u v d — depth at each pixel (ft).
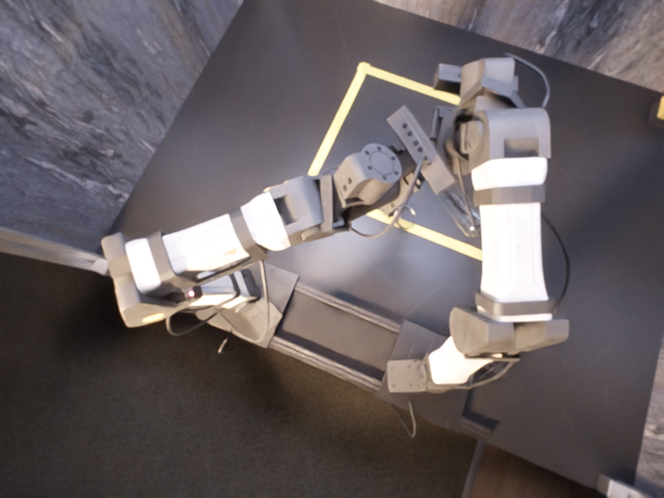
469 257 2.815
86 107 2.299
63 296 5.235
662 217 2.872
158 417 4.826
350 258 2.825
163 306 1.354
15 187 2.064
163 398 4.883
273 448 4.717
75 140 2.314
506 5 2.971
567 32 2.981
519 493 4.557
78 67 2.148
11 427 4.820
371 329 2.693
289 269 2.810
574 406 2.547
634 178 2.955
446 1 3.145
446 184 1.373
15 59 1.819
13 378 4.970
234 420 4.805
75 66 2.128
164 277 1.212
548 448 2.485
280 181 2.990
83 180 2.490
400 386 2.482
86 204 2.593
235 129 3.112
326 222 1.315
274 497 4.581
